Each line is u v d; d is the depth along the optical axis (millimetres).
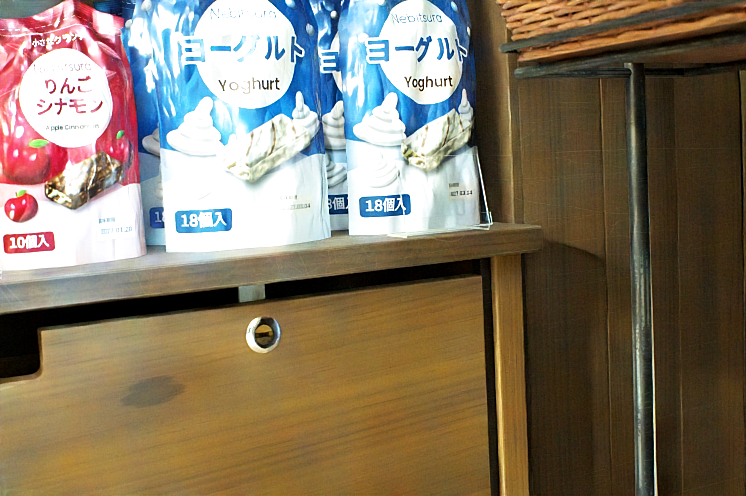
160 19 797
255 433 791
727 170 1082
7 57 726
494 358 909
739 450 1122
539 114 951
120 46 782
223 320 772
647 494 767
